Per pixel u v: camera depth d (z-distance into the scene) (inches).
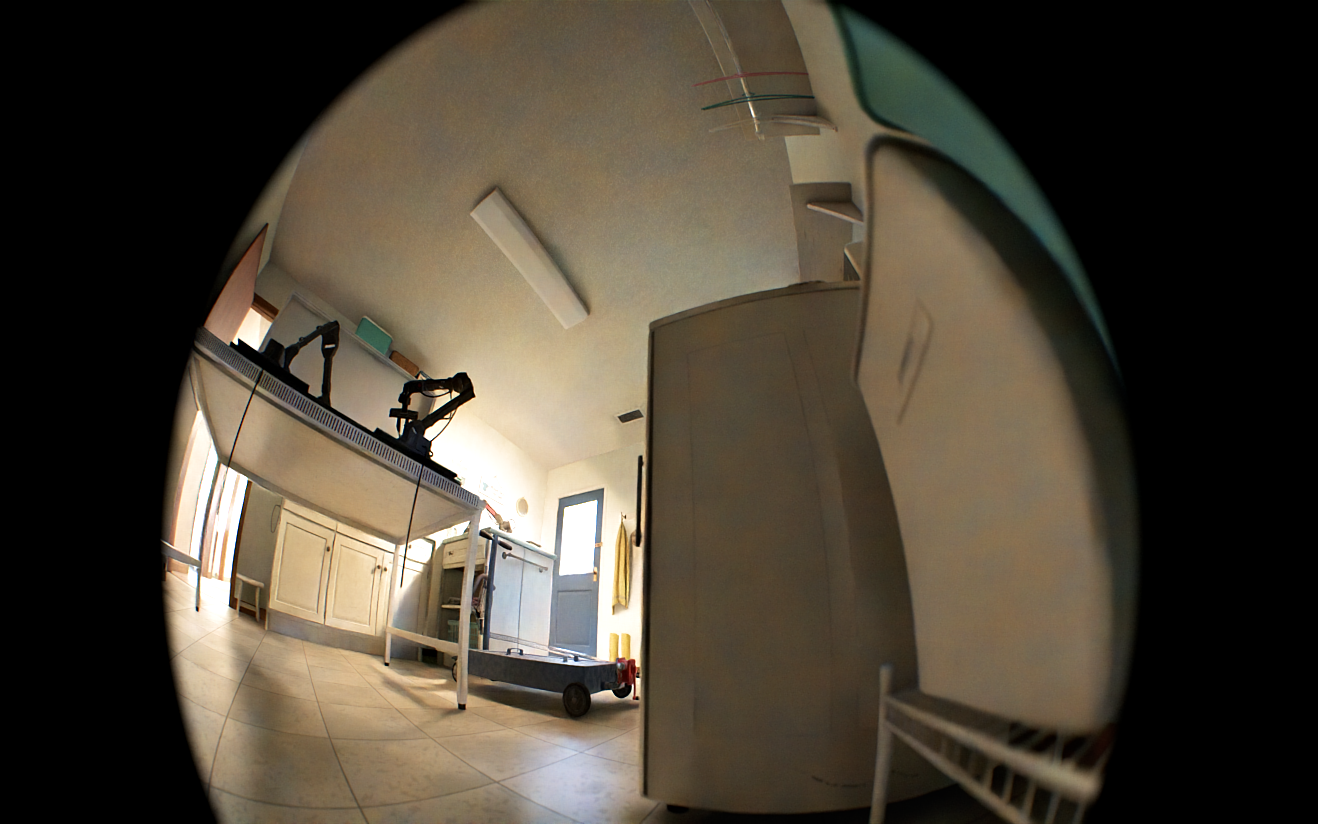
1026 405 2.27
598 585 150.09
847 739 14.09
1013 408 2.73
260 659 15.60
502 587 81.86
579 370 111.24
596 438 153.60
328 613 49.53
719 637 18.65
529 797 18.31
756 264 68.91
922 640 8.67
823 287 20.40
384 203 32.69
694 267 72.52
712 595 19.40
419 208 40.51
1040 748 5.41
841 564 16.47
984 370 3.41
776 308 21.87
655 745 18.71
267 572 38.59
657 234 63.53
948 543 6.60
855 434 17.40
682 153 42.46
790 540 18.07
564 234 61.73
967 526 5.42
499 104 24.04
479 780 18.86
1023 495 2.88
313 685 21.32
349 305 55.15
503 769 22.14
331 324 22.47
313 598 45.35
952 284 3.43
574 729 38.99
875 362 9.90
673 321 26.16
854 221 24.02
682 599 20.19
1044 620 2.21
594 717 47.35
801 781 14.60
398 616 72.05
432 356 91.90
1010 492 3.35
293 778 6.15
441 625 85.12
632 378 116.19
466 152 32.48
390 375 57.32
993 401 3.39
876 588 15.22
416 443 33.48
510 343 95.12
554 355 103.19
